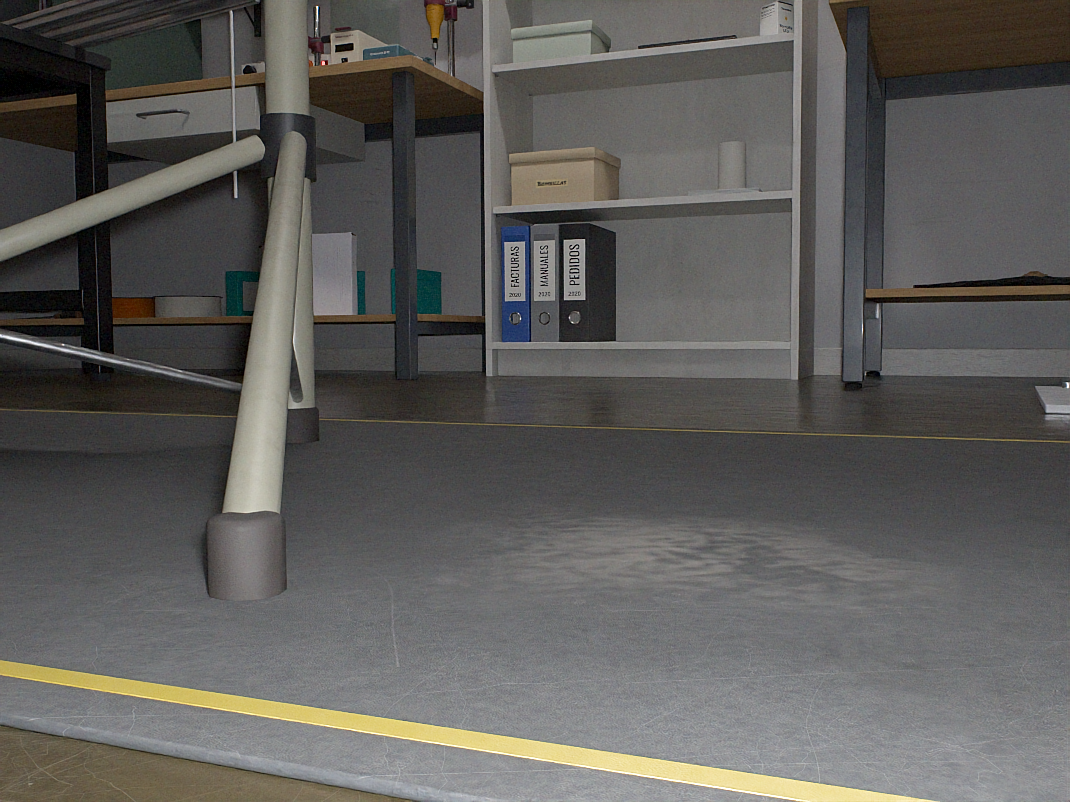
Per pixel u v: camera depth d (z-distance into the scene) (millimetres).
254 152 991
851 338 2012
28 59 2290
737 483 726
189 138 2678
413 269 2479
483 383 2293
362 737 272
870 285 2558
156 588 433
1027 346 2496
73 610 399
